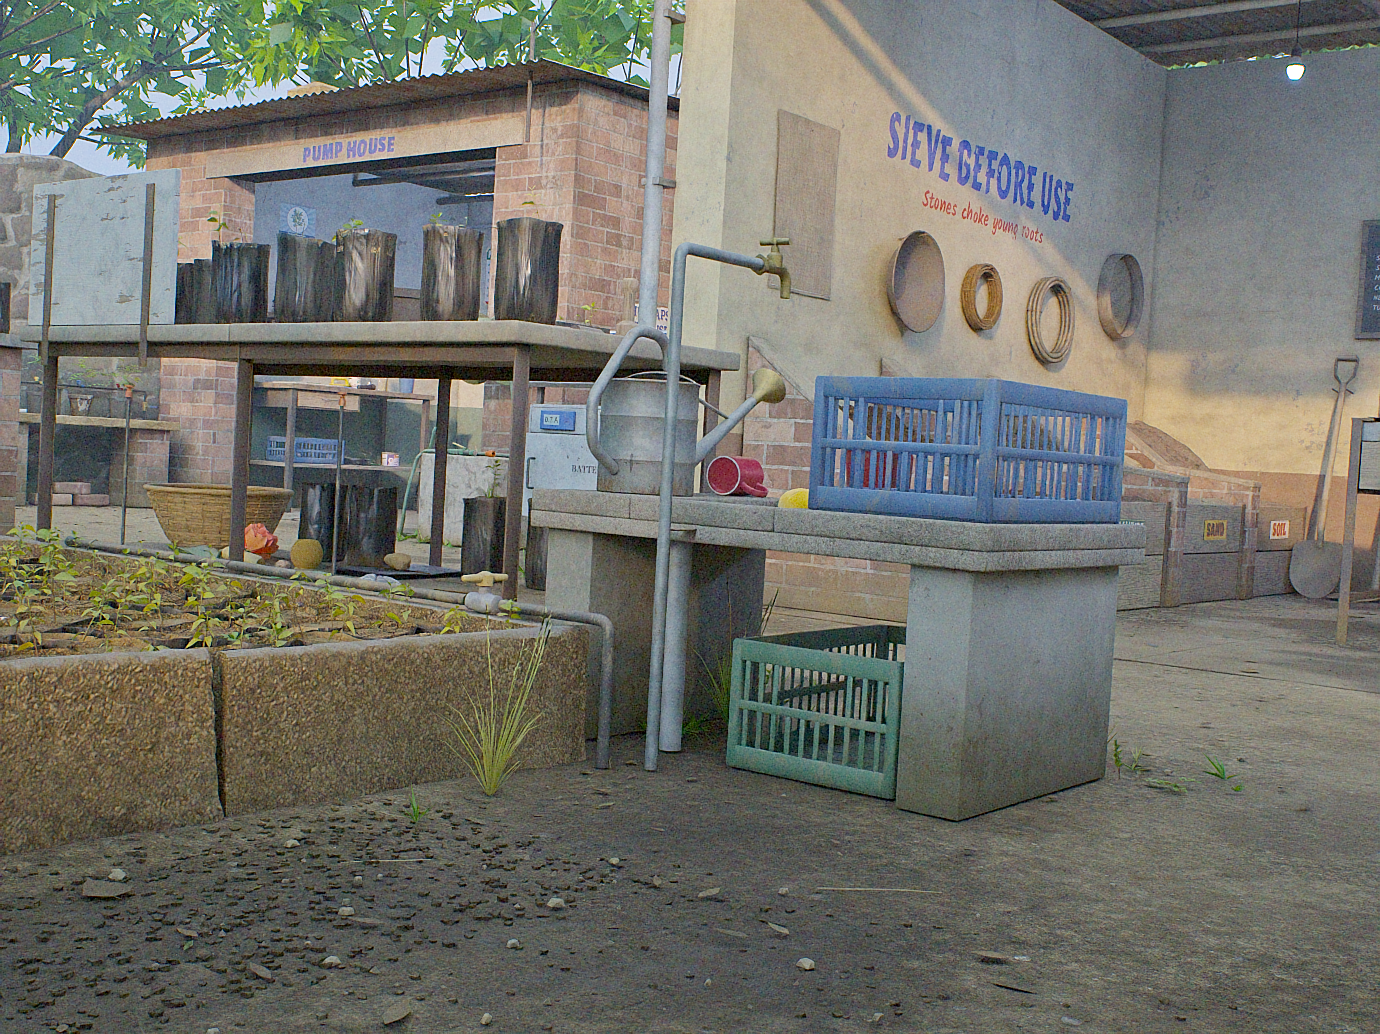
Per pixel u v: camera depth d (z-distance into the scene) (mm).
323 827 2099
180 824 2025
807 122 5918
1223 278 8378
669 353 2572
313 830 2079
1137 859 2204
